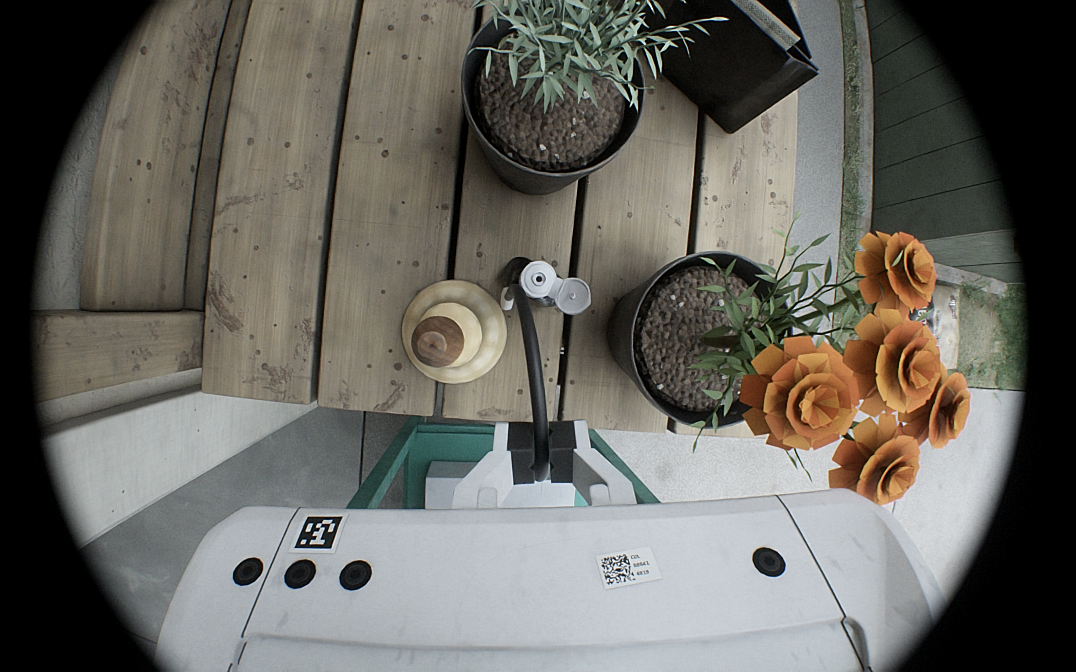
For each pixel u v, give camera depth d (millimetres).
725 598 95
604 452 865
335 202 331
